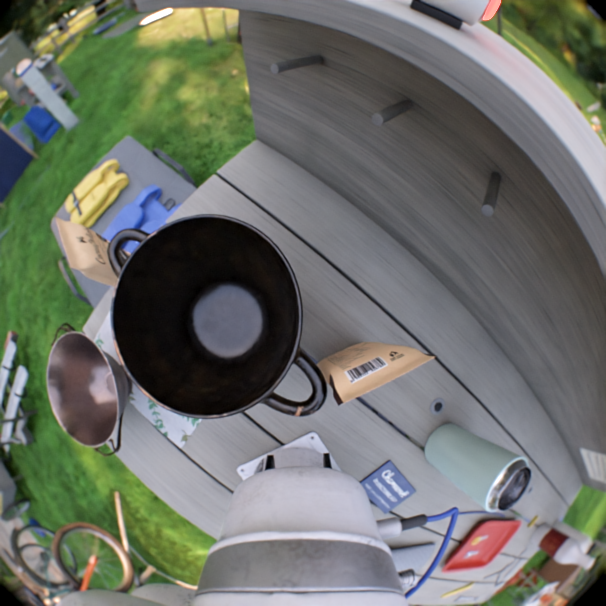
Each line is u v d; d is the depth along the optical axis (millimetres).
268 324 302
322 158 305
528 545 230
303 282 332
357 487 95
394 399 311
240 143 1299
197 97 1389
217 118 1355
